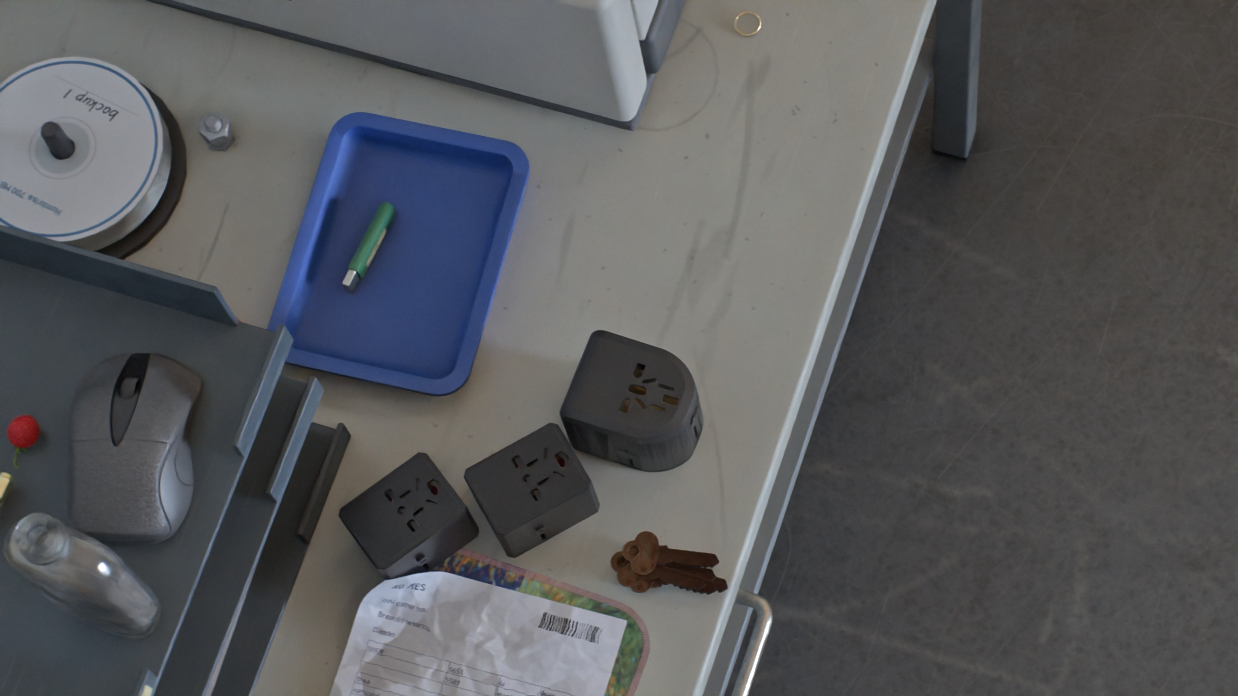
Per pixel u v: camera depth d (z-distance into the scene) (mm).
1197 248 2446
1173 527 2368
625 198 1705
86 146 1708
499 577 1632
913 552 2381
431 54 1697
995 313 2444
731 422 1653
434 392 1652
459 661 1617
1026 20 2531
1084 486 2387
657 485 1644
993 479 2396
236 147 1739
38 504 1495
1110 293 2440
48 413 1511
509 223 1682
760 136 1710
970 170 2489
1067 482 2389
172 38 1767
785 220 1691
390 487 1605
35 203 1699
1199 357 2414
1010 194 2478
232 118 1745
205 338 1517
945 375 2430
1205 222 2453
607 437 1604
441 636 1623
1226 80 2495
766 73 1723
